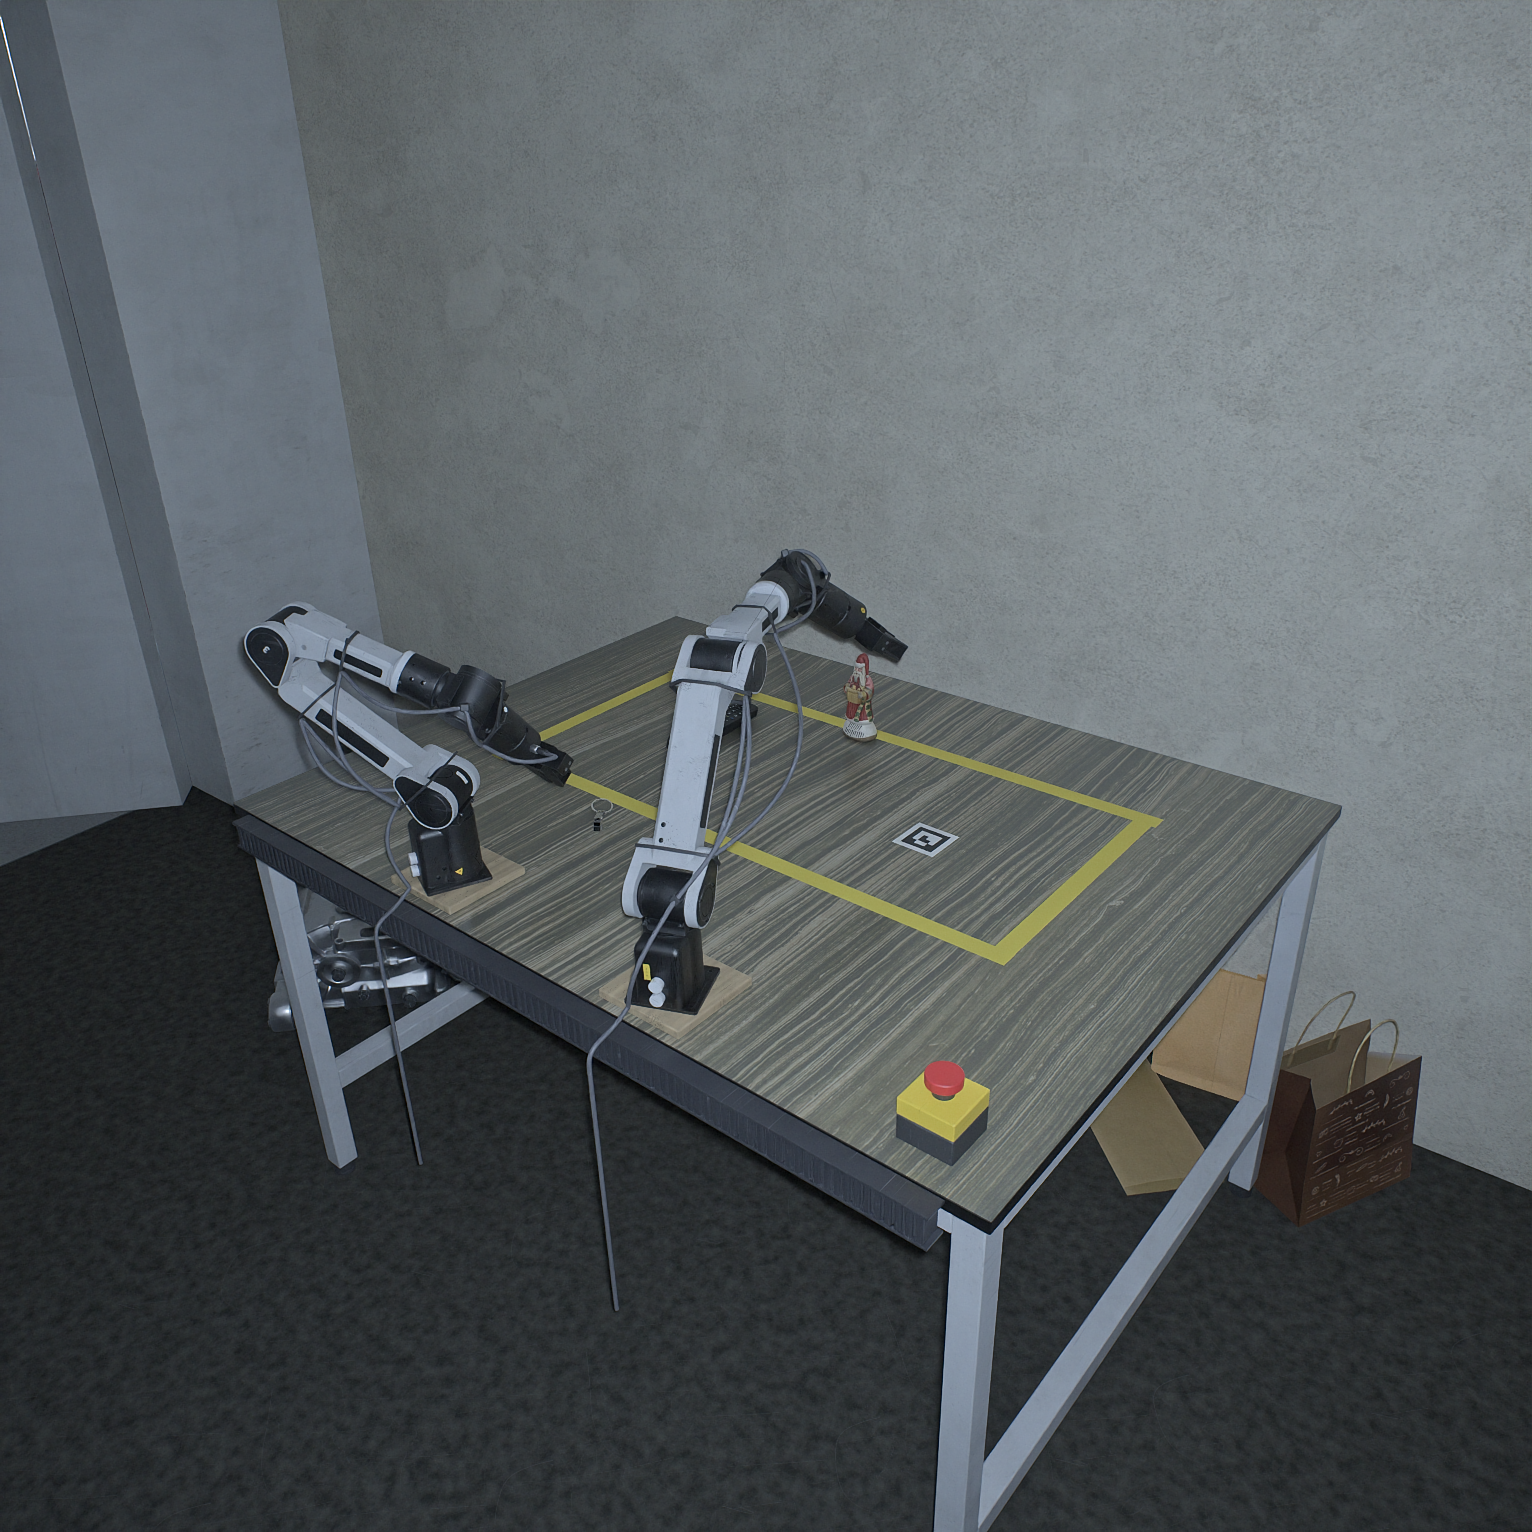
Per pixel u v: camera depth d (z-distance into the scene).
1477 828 2.025
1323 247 1.854
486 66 2.717
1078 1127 1.322
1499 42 1.635
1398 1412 1.833
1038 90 2.023
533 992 1.533
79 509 3.180
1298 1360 1.915
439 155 2.903
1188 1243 2.120
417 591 3.594
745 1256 2.120
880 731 2.142
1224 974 2.334
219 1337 1.999
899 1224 1.237
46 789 3.487
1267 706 2.169
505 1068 2.556
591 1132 2.389
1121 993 1.498
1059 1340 1.959
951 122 2.131
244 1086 2.525
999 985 1.518
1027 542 2.338
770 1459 1.797
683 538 2.875
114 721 3.435
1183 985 1.508
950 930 1.621
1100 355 2.122
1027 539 2.336
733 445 2.684
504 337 2.993
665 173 2.532
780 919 1.653
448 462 3.294
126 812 3.544
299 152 3.197
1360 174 1.790
